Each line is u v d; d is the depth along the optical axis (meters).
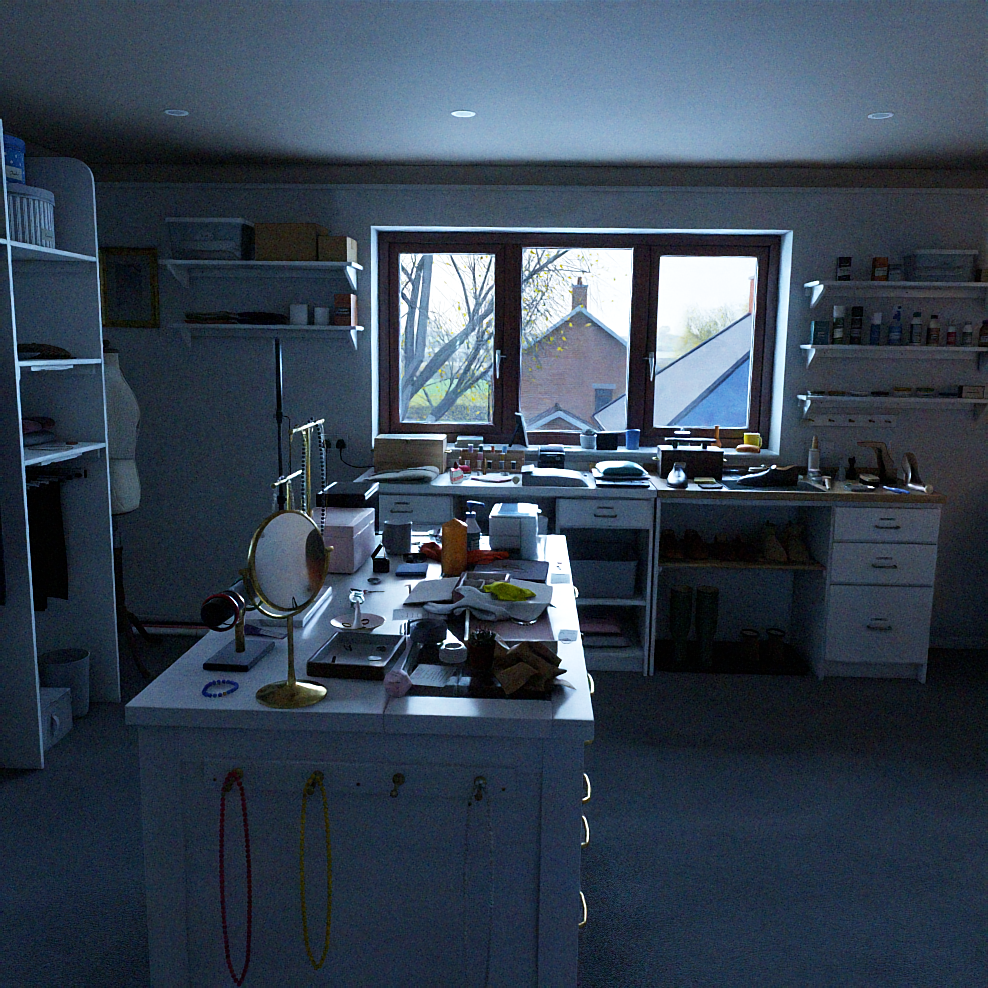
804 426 4.647
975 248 4.480
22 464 3.125
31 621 3.205
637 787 3.218
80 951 2.314
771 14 2.377
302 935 1.631
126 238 4.648
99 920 2.439
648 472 4.690
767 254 4.745
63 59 2.846
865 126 3.552
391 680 1.599
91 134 3.884
